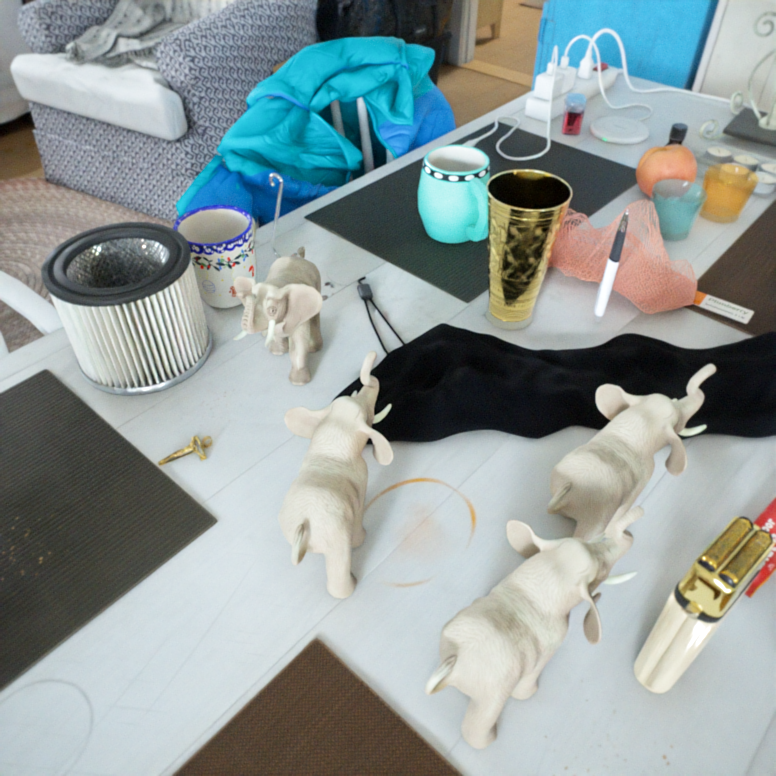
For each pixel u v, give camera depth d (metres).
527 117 1.201
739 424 0.642
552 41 1.895
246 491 0.604
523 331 0.767
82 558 0.552
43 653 0.495
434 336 0.704
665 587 0.535
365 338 0.758
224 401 0.686
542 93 1.169
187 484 0.610
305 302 0.645
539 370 0.690
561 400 0.661
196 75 2.049
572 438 0.649
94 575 0.541
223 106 2.206
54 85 2.223
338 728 0.457
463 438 0.649
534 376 0.680
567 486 0.493
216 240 0.810
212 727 0.460
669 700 0.472
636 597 0.529
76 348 0.678
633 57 1.770
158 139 2.176
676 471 0.515
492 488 0.606
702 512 0.587
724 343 0.751
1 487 0.605
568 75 1.176
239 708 0.469
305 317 0.658
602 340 0.755
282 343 0.731
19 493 0.600
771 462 0.627
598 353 0.693
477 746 0.444
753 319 0.779
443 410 0.636
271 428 0.659
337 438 0.509
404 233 0.915
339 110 1.082
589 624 0.429
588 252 0.873
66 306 0.632
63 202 2.482
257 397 0.690
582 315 0.788
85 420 0.664
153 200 2.356
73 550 0.558
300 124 0.994
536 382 0.666
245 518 0.583
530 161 1.072
